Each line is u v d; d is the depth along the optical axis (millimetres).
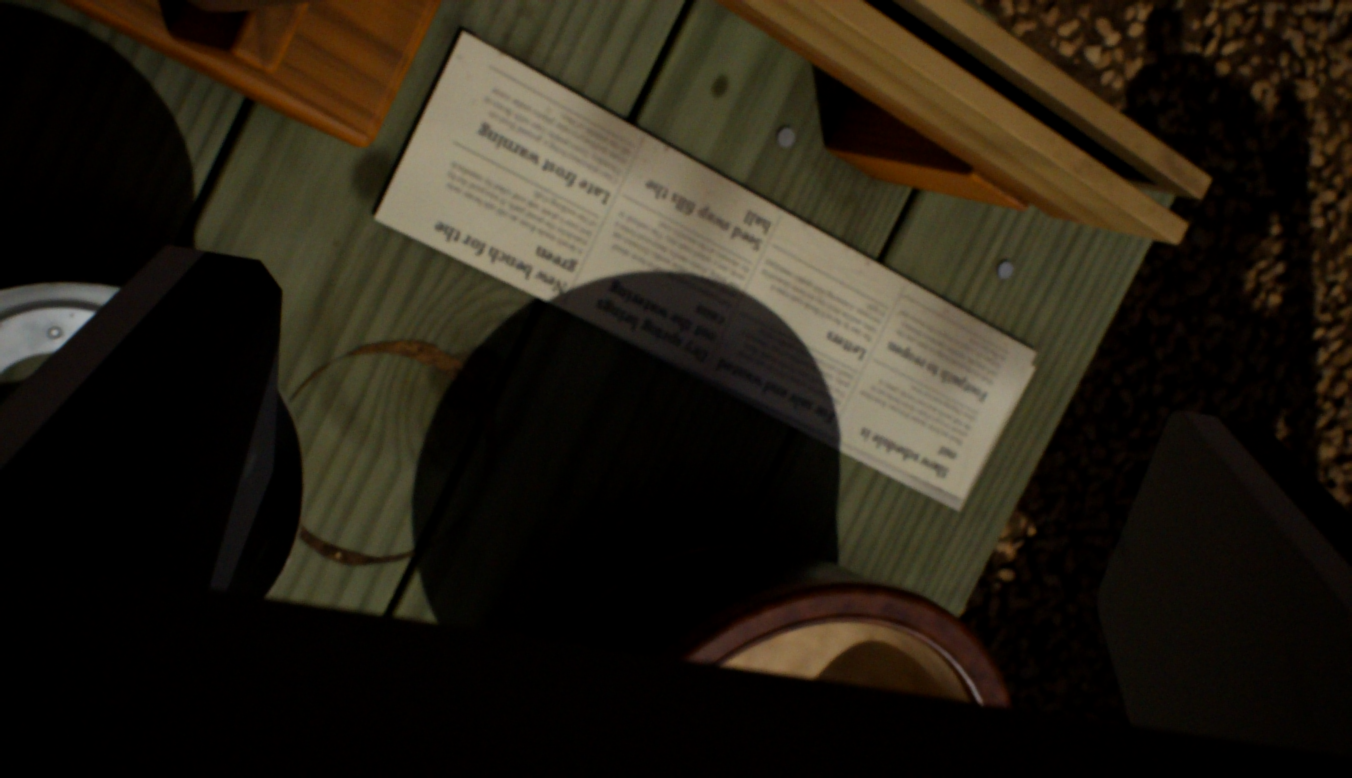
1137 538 120
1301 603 93
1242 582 101
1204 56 1622
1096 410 1686
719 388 601
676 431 598
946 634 537
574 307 564
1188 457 113
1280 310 1765
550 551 589
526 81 534
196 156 497
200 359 94
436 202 532
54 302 490
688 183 570
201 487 94
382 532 558
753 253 589
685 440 601
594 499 591
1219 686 102
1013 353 654
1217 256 1704
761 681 51
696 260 580
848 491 640
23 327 488
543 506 583
